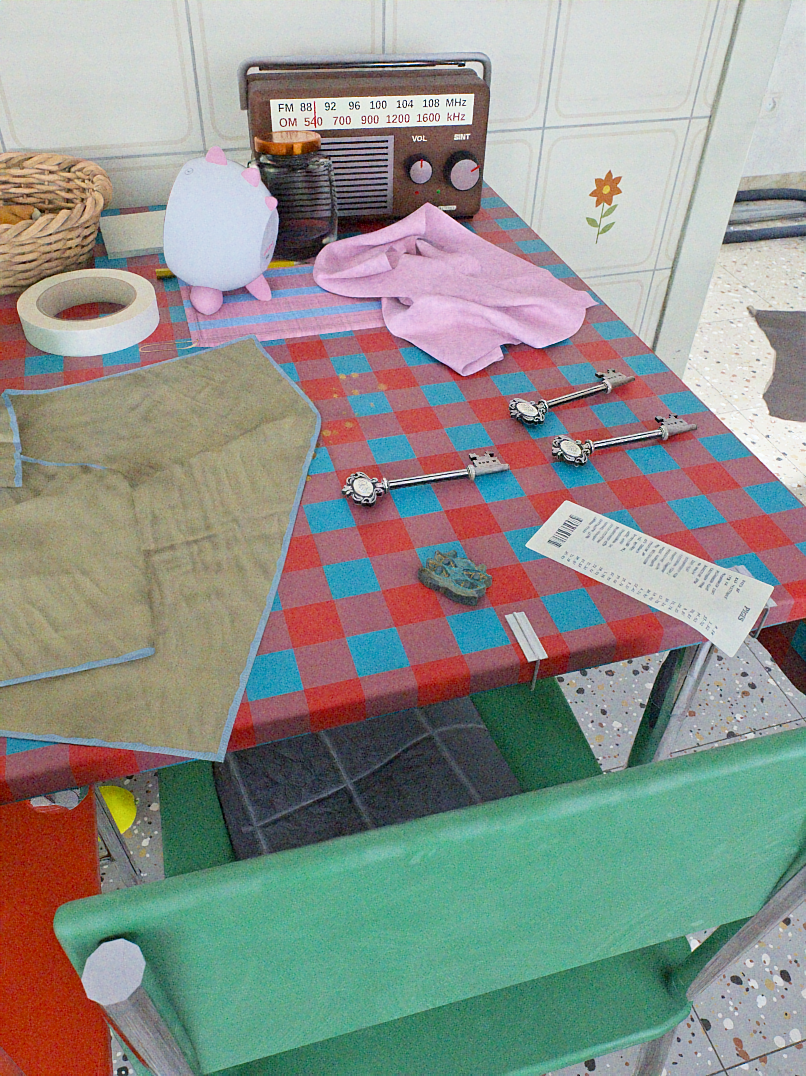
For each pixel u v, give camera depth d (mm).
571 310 751
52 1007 612
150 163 914
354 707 455
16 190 850
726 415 2005
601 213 1113
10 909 662
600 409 662
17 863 690
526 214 1083
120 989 298
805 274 2584
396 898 354
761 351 2232
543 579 522
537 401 668
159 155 912
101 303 765
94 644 470
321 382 679
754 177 2999
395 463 604
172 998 361
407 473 596
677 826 383
